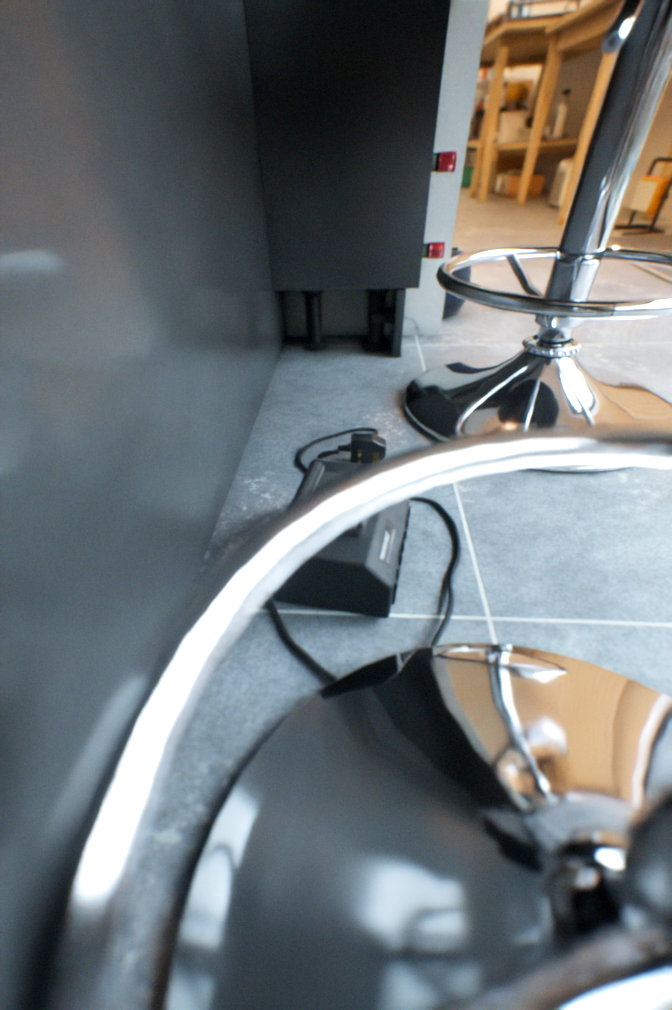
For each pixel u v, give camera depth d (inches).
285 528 7.00
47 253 10.28
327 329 44.42
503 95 169.99
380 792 12.28
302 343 43.58
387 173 31.25
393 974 9.43
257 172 30.62
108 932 3.69
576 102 131.82
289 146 30.66
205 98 20.44
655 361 37.54
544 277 59.69
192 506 19.79
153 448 15.84
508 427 27.81
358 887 10.70
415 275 35.34
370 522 18.32
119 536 13.67
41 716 10.40
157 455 16.18
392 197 32.11
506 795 11.29
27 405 9.73
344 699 15.18
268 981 10.05
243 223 27.22
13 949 3.51
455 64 31.90
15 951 3.49
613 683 15.35
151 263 15.35
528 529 22.40
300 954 10.20
